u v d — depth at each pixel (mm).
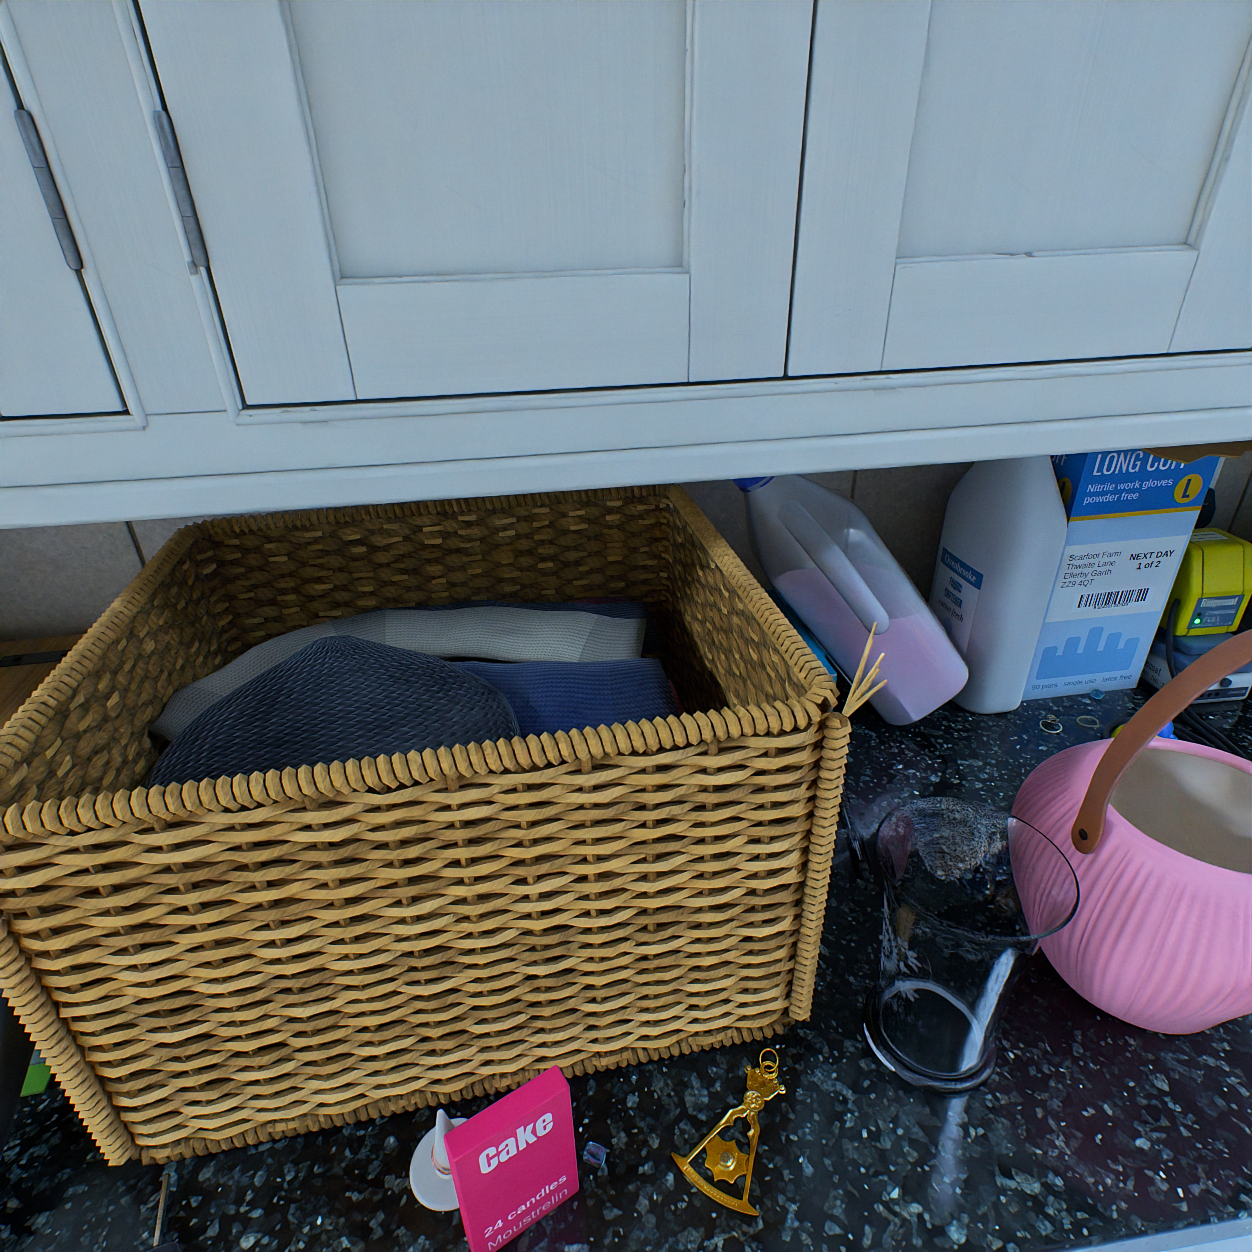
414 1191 416
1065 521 695
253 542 616
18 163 353
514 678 527
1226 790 518
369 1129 446
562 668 533
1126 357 488
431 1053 439
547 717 497
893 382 462
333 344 407
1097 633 782
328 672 497
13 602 768
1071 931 462
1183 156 437
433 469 440
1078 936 457
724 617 531
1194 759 519
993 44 397
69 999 363
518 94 376
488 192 393
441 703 484
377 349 412
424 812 352
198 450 422
